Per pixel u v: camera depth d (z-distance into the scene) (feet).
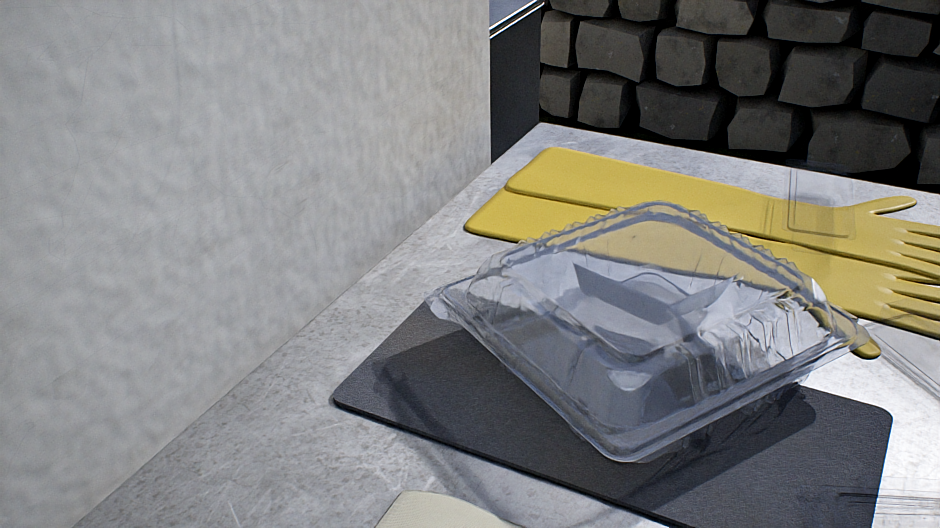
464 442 2.001
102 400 1.972
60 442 1.894
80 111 1.745
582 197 2.965
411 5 2.714
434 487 1.903
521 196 2.997
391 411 2.094
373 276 2.611
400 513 1.793
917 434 2.009
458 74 3.081
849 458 1.935
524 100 5.285
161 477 1.944
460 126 3.185
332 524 1.822
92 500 2.016
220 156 2.125
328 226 2.595
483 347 2.295
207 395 2.288
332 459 1.980
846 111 9.498
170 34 1.901
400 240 2.991
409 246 2.752
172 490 1.911
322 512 1.850
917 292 2.470
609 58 10.229
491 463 1.959
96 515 1.856
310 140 2.423
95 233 1.847
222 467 1.966
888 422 2.028
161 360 2.108
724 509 1.821
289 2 2.216
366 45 2.553
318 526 1.819
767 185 3.047
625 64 10.199
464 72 3.117
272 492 1.900
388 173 2.823
